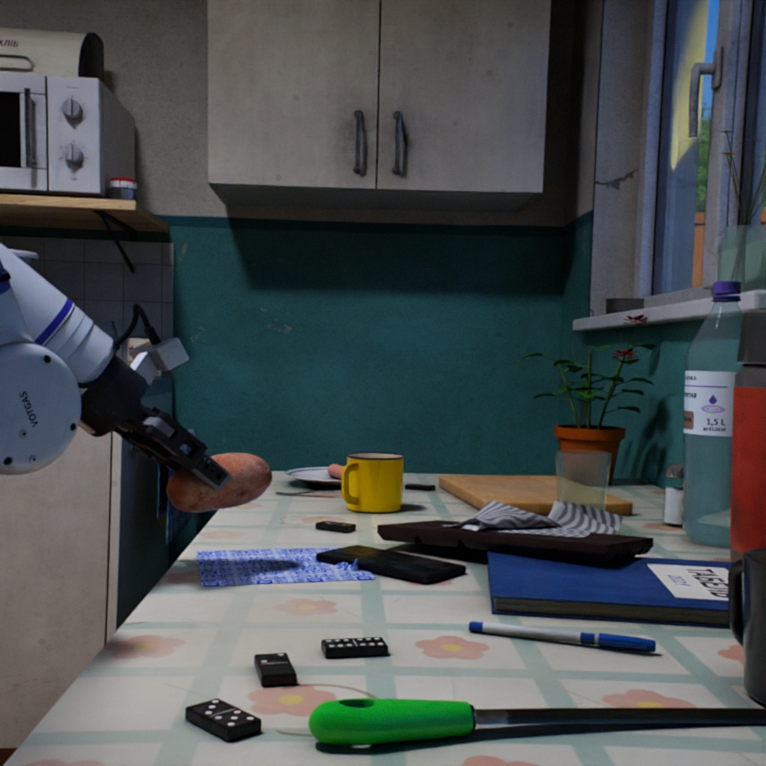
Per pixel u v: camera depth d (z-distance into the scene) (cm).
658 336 185.7
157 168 263.4
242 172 233.1
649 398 190.1
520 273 267.7
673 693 68.7
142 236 263.7
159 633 79.6
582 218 247.6
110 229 237.3
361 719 56.9
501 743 58.7
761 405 108.3
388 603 90.1
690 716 62.8
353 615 85.8
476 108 234.8
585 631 82.9
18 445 72.2
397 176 234.5
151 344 99.2
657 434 185.0
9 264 88.8
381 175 234.4
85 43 236.6
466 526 110.8
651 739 60.3
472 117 234.8
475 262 267.1
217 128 232.6
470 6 234.1
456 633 81.0
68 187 224.4
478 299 267.4
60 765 55.1
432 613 87.0
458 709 59.1
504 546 105.5
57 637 207.5
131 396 94.3
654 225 233.1
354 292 266.1
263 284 265.2
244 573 100.7
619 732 61.1
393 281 266.4
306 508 144.1
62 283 262.1
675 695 68.3
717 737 61.3
